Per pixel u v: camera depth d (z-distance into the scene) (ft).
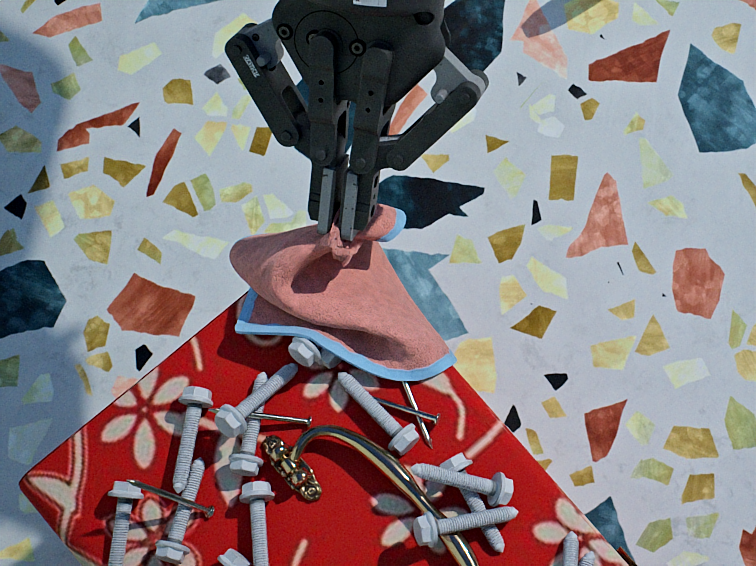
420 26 2.972
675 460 3.786
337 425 3.199
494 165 3.949
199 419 3.208
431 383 3.257
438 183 3.938
